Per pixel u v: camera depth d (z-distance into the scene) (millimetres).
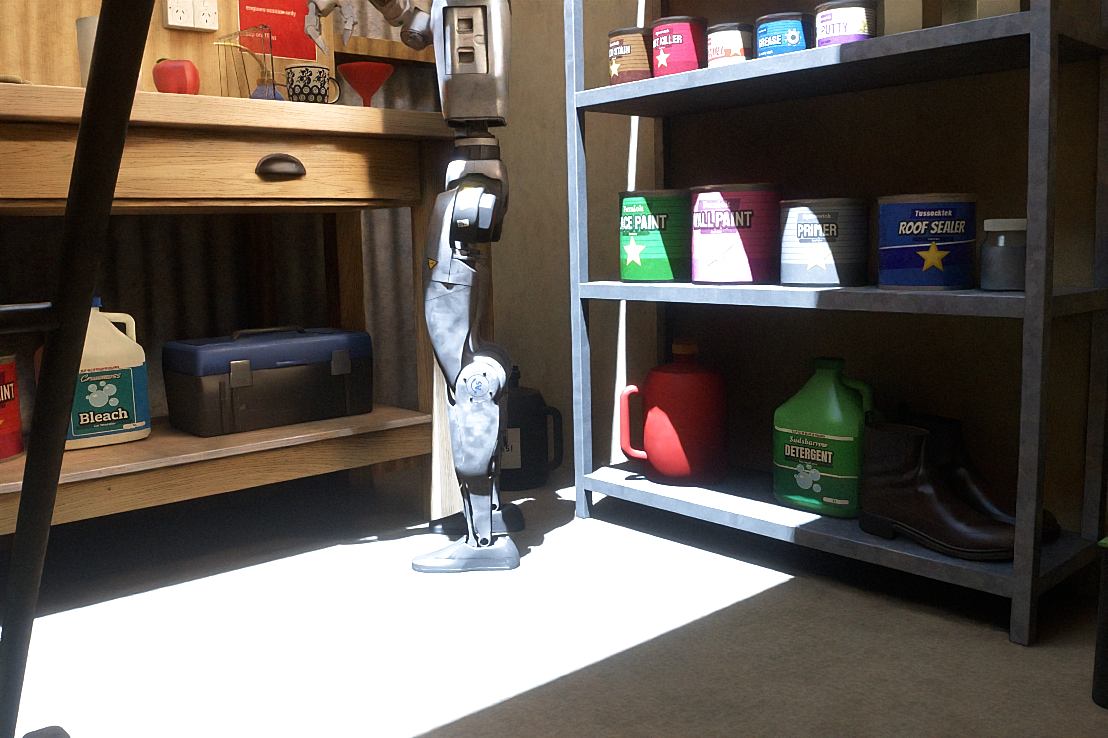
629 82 1942
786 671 1349
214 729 1217
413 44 2069
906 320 1820
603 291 2002
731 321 2139
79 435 1773
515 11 2582
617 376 2430
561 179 2513
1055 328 1611
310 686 1337
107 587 1743
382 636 1507
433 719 1238
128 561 1890
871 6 1574
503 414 1998
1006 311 1374
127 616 1603
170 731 1212
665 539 1963
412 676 1364
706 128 2135
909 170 1783
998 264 1462
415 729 1212
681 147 2196
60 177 1544
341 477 2422
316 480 2453
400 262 2680
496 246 2748
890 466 1595
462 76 1738
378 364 2655
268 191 1786
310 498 2346
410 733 1202
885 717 1207
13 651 716
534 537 1998
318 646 1473
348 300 2351
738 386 2143
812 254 1676
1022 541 1387
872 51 1489
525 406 2355
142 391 1854
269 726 1224
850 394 1745
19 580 666
